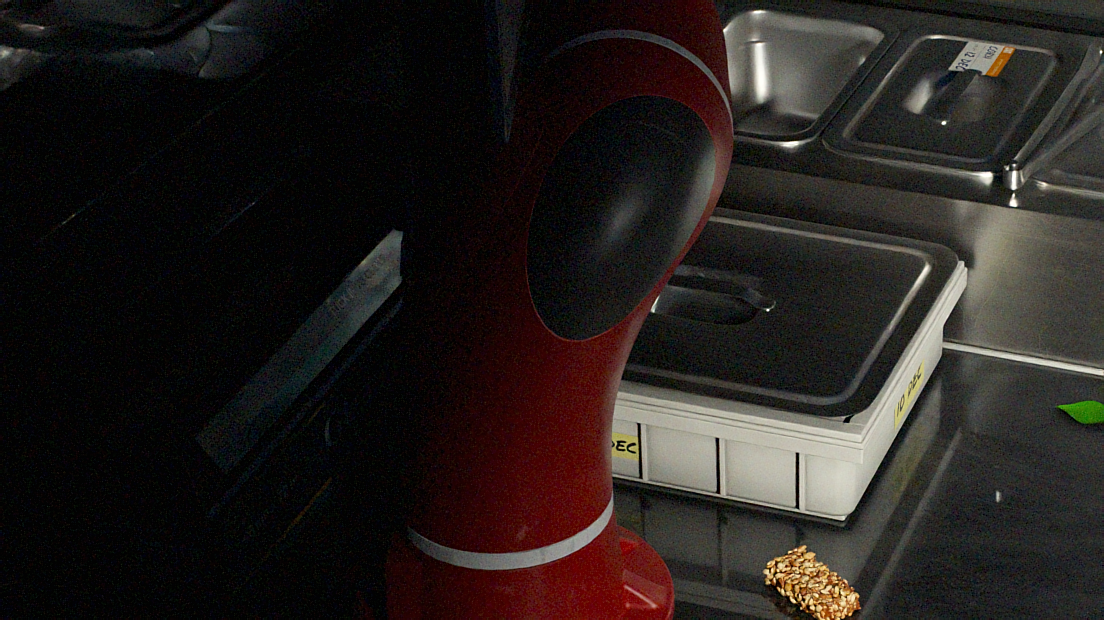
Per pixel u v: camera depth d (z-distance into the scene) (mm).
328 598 1591
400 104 1952
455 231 1391
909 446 1761
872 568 1629
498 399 1411
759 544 1652
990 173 1854
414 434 1462
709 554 1640
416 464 1469
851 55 2123
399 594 1515
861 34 2112
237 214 1858
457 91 1350
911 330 1715
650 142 1379
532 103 1376
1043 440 1771
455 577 1491
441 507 1467
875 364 1682
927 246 1825
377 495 1696
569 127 1386
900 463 1742
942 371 1854
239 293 1825
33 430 1675
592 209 1367
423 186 1387
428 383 1437
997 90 2004
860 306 1744
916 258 1808
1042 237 1816
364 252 1749
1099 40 2009
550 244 1372
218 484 1592
